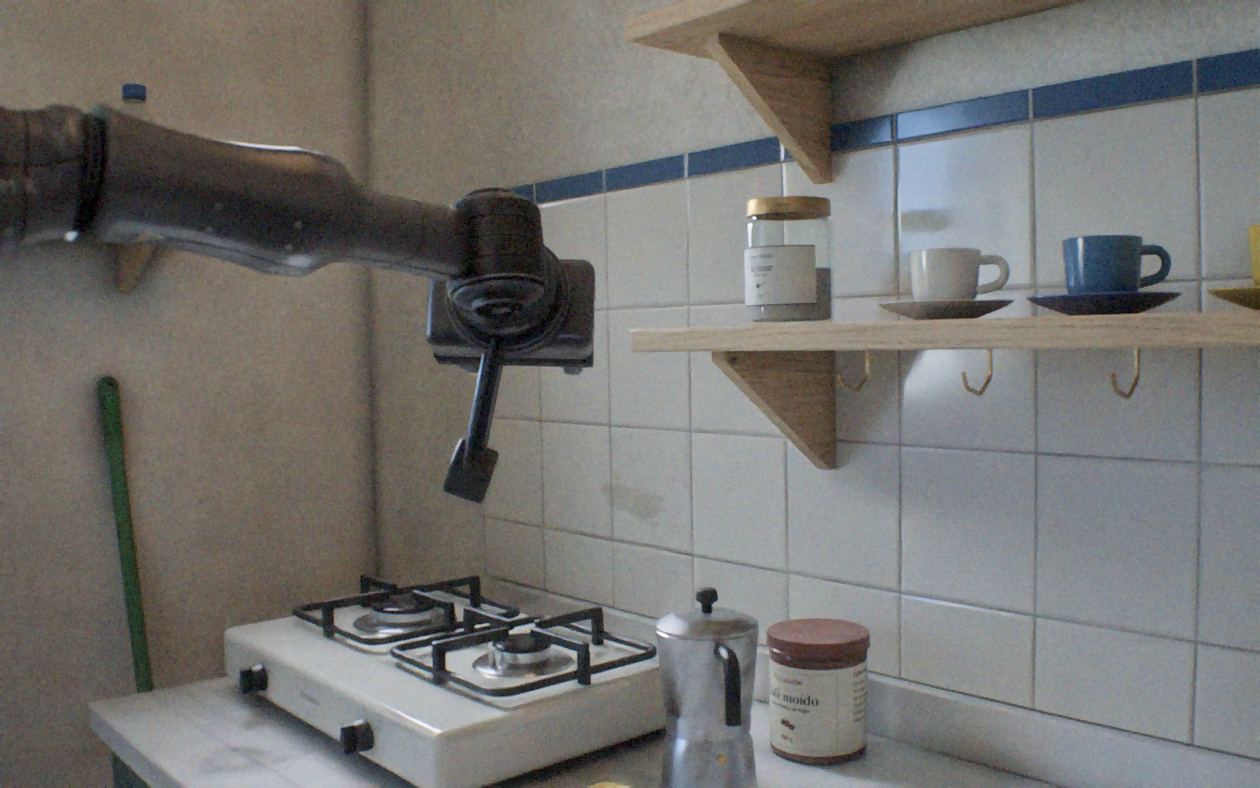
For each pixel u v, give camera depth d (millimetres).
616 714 1072
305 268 474
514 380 1598
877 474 1130
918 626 1098
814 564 1196
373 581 1385
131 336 1652
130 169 396
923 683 1099
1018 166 999
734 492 1281
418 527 1825
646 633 1380
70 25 1580
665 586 1375
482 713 993
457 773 950
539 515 1565
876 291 1123
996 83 1016
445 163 1724
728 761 950
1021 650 1012
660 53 1353
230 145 436
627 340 1411
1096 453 953
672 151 1343
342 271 1889
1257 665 852
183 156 415
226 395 1754
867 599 1144
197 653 1722
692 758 951
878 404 1126
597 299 1453
